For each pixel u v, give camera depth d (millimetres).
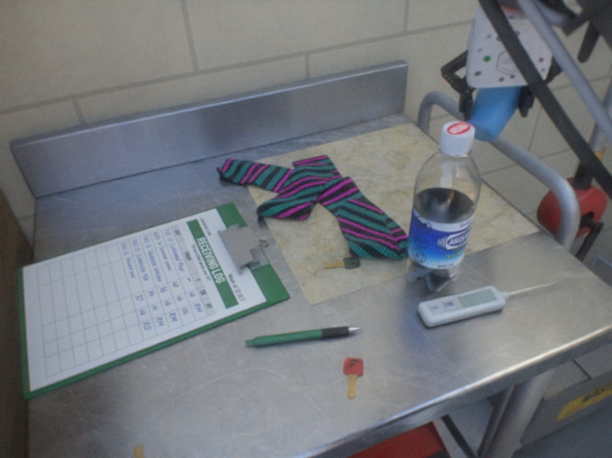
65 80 779
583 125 1330
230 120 868
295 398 527
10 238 800
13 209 874
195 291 642
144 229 745
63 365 563
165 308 622
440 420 1164
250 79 895
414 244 598
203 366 561
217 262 682
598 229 898
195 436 500
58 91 785
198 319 607
